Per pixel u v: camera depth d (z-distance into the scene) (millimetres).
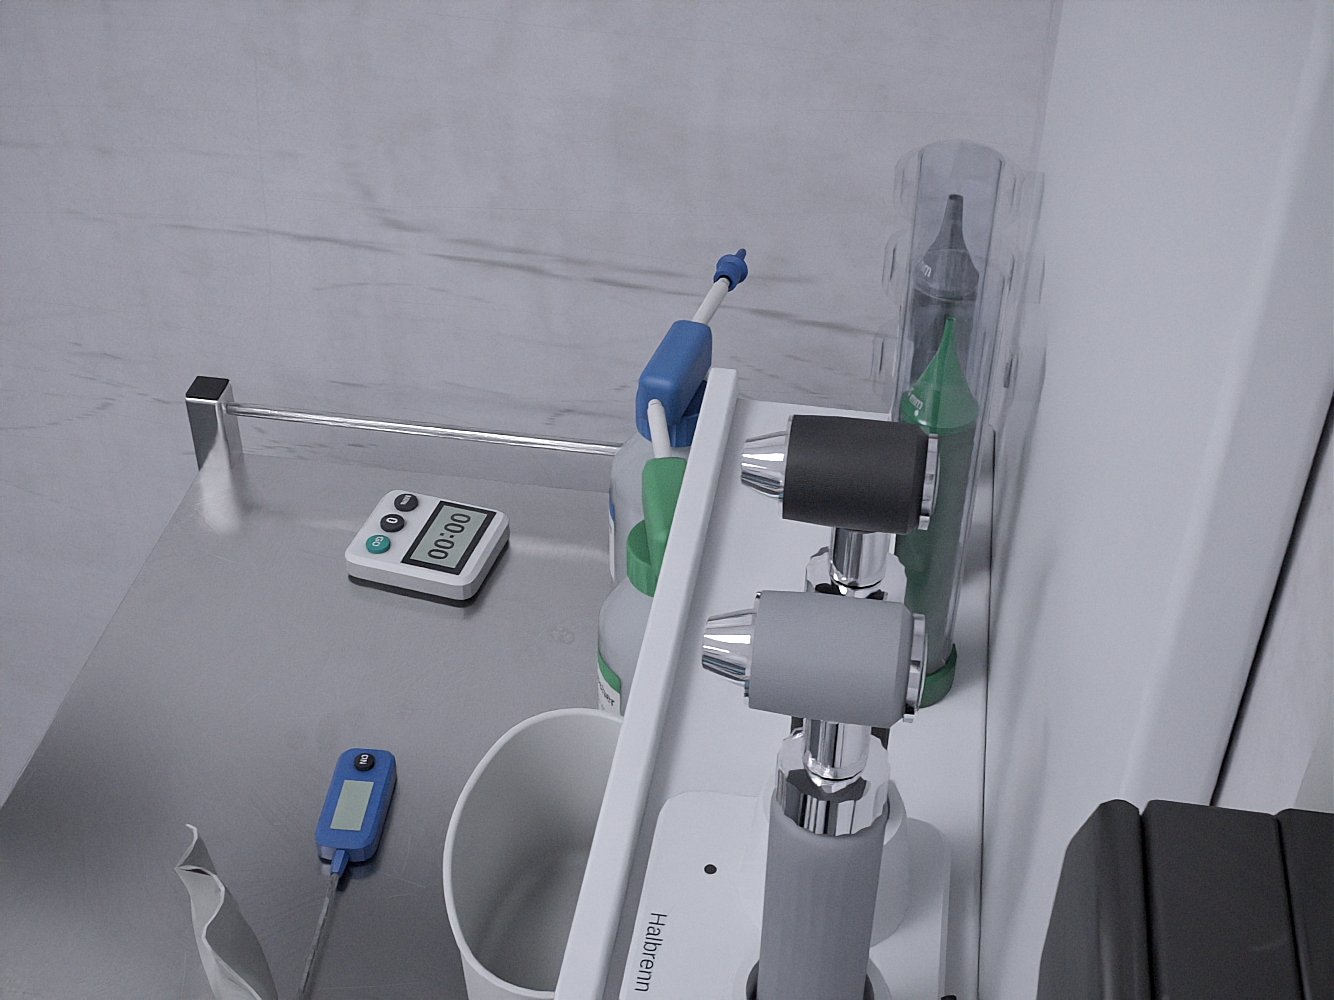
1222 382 245
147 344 1141
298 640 942
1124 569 318
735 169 997
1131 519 316
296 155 1036
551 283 1064
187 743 883
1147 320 324
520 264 1059
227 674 921
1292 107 219
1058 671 405
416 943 792
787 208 1007
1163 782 290
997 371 1042
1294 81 218
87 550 1266
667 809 553
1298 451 246
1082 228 463
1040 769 420
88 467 1216
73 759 874
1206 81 286
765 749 592
